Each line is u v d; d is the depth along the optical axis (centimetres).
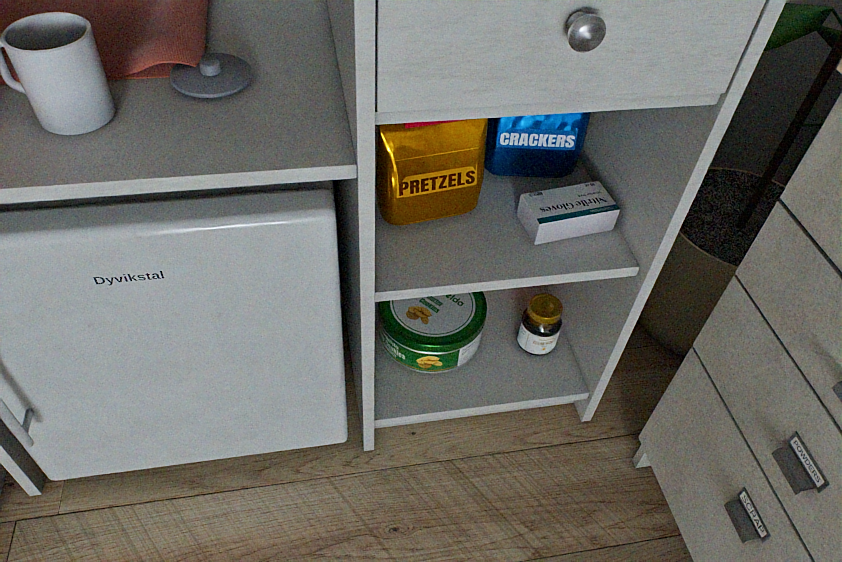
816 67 127.7
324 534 101.8
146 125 71.3
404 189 88.3
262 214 70.4
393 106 63.1
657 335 129.0
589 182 96.4
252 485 106.5
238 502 104.5
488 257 90.7
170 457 101.3
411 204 90.5
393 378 112.4
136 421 92.8
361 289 81.3
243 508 103.9
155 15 84.1
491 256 90.8
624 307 96.6
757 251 73.2
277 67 80.5
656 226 85.5
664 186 82.7
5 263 68.1
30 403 85.7
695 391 88.2
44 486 104.8
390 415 107.5
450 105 64.1
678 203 79.9
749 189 124.4
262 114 73.7
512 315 123.1
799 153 144.2
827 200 62.7
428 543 101.6
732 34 63.8
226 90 75.0
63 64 63.8
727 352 80.4
